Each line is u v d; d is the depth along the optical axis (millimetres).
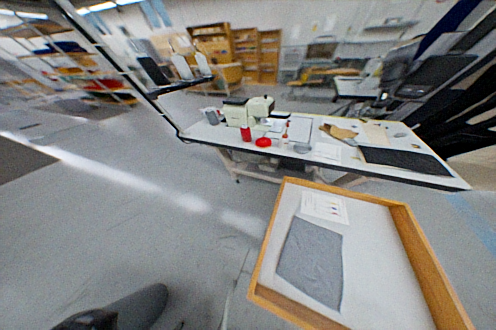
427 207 929
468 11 881
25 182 1278
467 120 662
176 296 631
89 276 702
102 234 869
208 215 944
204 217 933
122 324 423
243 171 865
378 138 518
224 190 1112
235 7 3239
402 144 482
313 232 454
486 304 576
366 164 398
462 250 729
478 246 740
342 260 391
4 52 4096
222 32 3638
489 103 590
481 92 723
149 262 740
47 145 1834
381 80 545
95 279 692
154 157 1518
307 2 2825
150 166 1395
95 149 1704
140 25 4318
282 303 309
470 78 715
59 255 784
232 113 572
